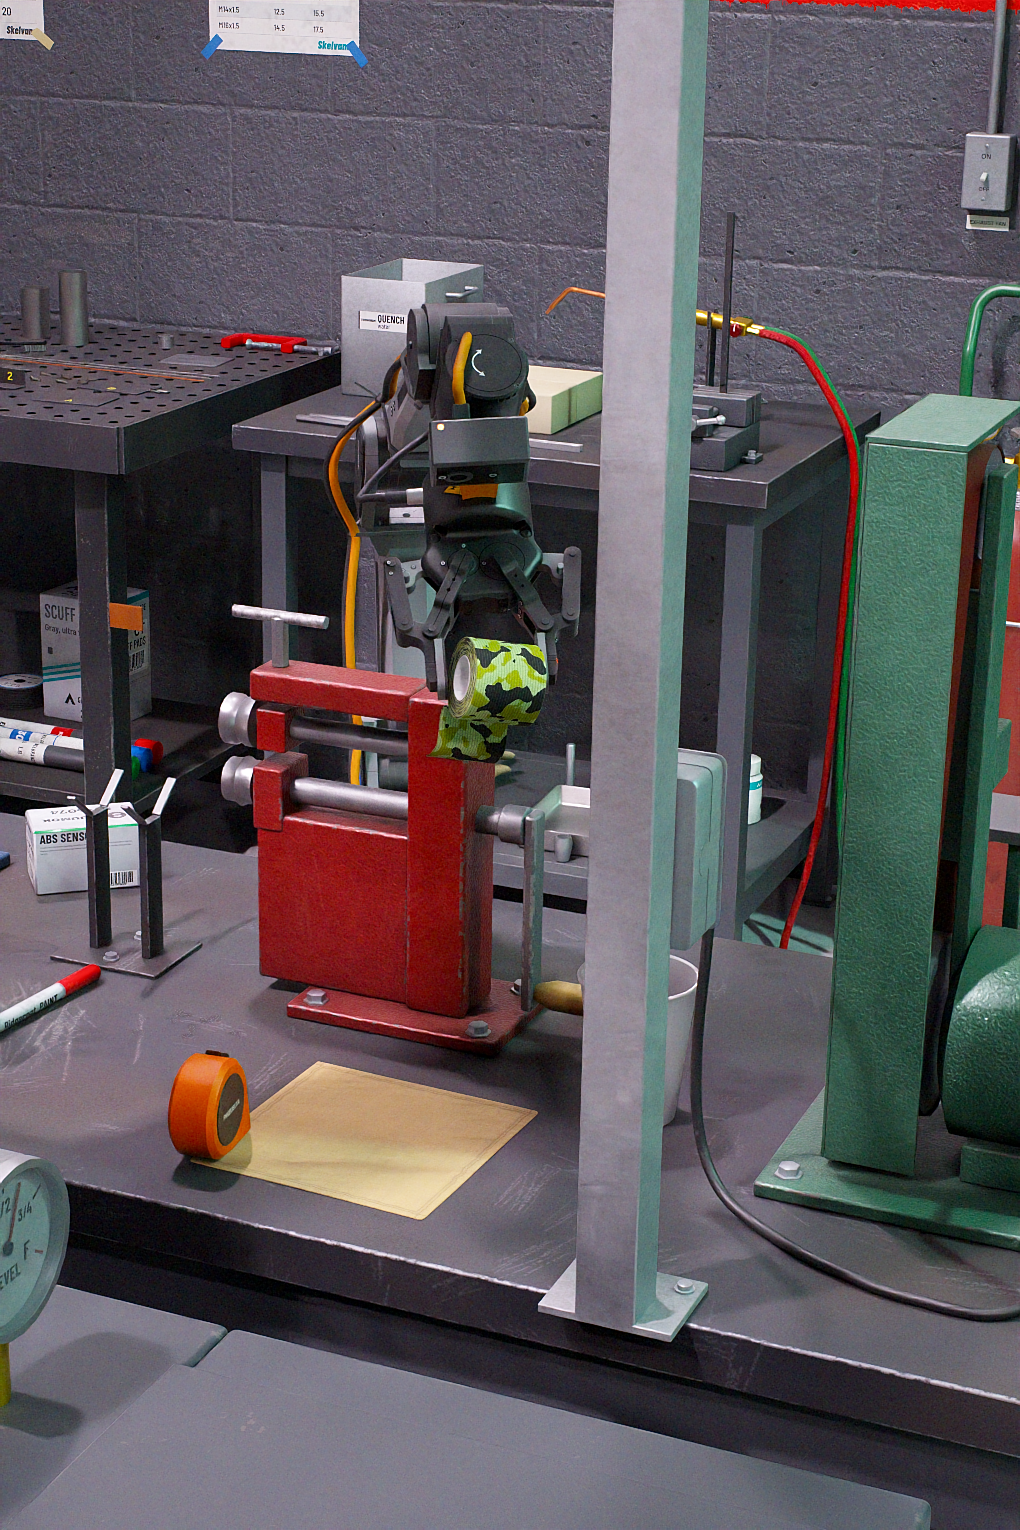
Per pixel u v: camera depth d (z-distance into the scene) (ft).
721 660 13.601
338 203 15.979
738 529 13.360
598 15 15.018
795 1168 6.111
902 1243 5.920
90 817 7.262
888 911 5.915
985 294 14.315
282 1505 4.684
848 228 14.808
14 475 17.448
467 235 15.713
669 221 4.814
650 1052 5.366
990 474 5.749
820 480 14.392
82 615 14.463
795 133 14.771
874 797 5.850
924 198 14.595
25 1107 6.481
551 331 15.679
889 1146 6.082
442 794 6.738
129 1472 4.771
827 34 14.545
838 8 14.481
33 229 16.858
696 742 16.075
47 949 7.408
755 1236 5.939
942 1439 5.420
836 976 6.011
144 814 16.936
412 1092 6.590
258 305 16.387
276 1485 4.741
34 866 7.759
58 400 14.326
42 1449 4.869
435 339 6.276
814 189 14.820
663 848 5.256
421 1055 6.800
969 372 14.309
